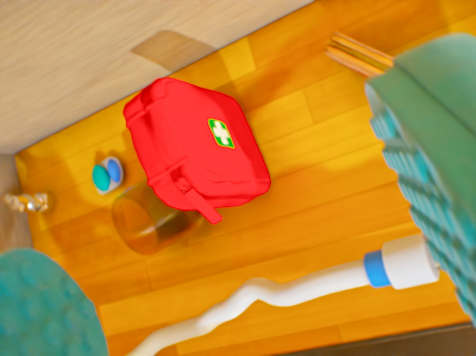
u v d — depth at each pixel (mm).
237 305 428
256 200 573
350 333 524
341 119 527
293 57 551
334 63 530
